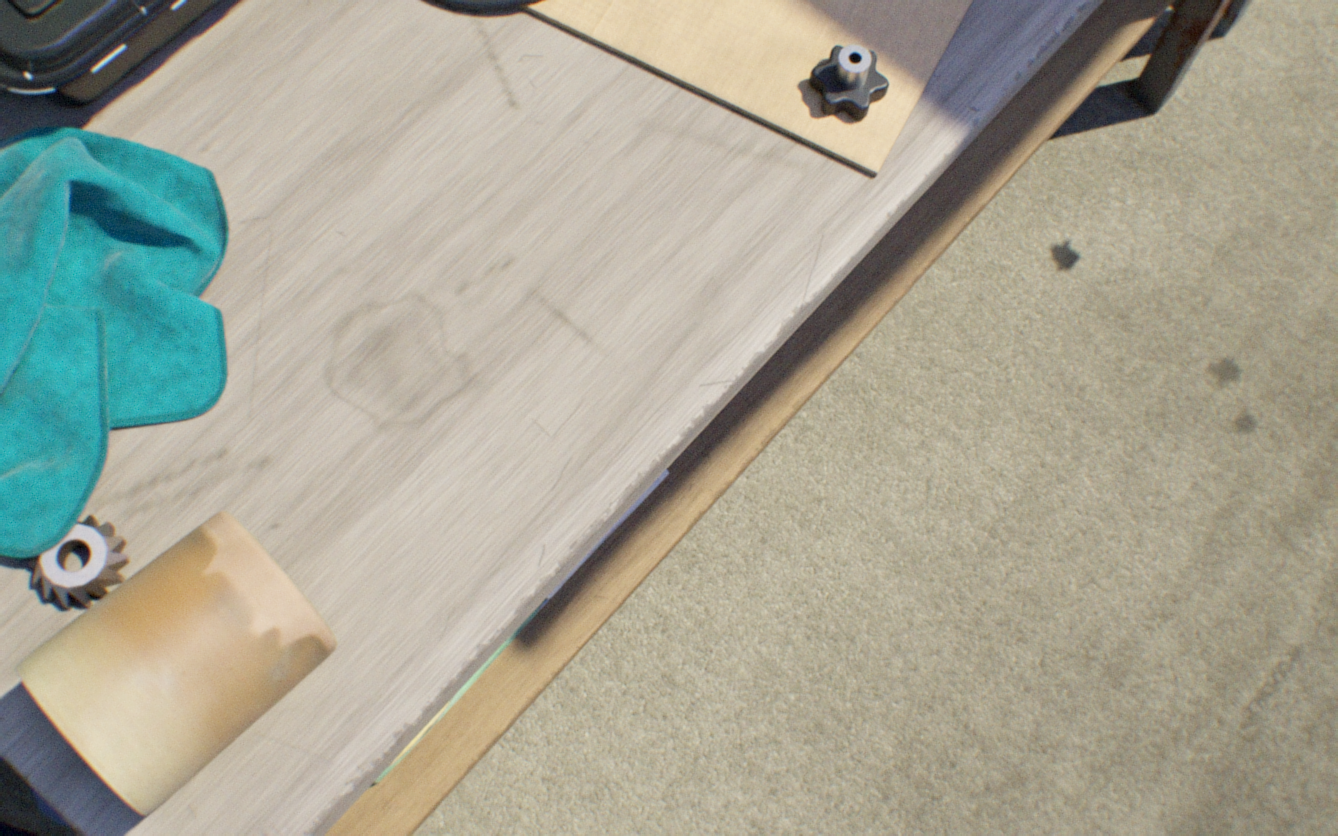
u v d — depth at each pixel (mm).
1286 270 1664
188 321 763
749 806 1451
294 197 799
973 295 1639
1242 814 1467
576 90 827
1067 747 1482
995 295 1640
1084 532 1555
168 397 756
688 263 795
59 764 698
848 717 1483
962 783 1466
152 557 732
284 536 738
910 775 1467
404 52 830
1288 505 1573
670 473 1348
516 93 824
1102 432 1592
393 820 1240
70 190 754
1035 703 1495
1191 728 1492
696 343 780
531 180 807
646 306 786
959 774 1469
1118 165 1699
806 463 1568
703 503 1340
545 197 804
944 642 1512
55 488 728
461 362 771
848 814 1452
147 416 752
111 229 780
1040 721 1489
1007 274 1649
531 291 786
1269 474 1584
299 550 736
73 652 638
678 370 774
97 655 635
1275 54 1756
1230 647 1521
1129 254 1663
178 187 790
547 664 1287
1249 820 1465
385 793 1247
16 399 748
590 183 808
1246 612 1534
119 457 748
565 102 824
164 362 761
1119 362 1620
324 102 818
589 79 829
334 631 723
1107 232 1671
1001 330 1627
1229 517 1567
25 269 745
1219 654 1518
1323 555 1557
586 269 791
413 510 745
